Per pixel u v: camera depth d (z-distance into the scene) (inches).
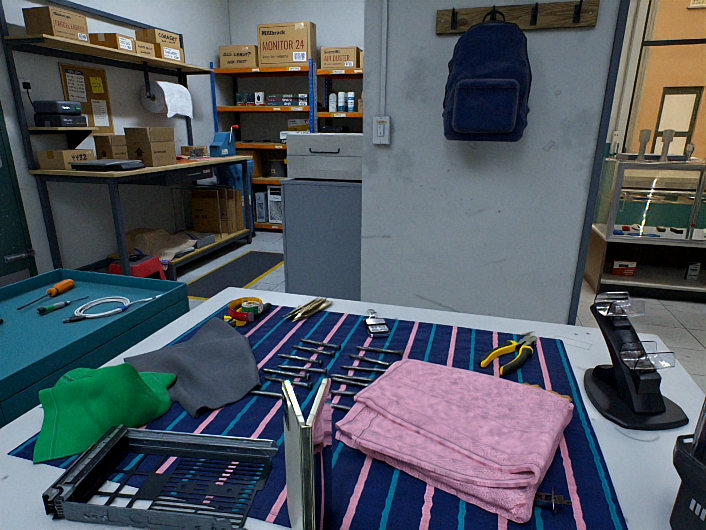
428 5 70.28
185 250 143.67
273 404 24.35
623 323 25.07
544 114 70.13
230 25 198.46
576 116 69.01
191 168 140.79
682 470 10.56
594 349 30.67
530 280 78.02
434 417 21.61
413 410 22.12
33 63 115.40
